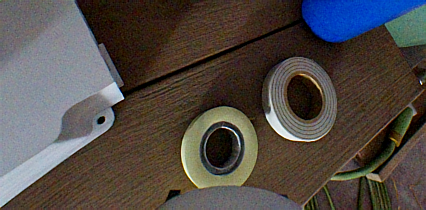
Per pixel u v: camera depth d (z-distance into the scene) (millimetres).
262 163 201
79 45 124
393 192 1167
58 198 157
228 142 198
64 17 127
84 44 125
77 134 134
